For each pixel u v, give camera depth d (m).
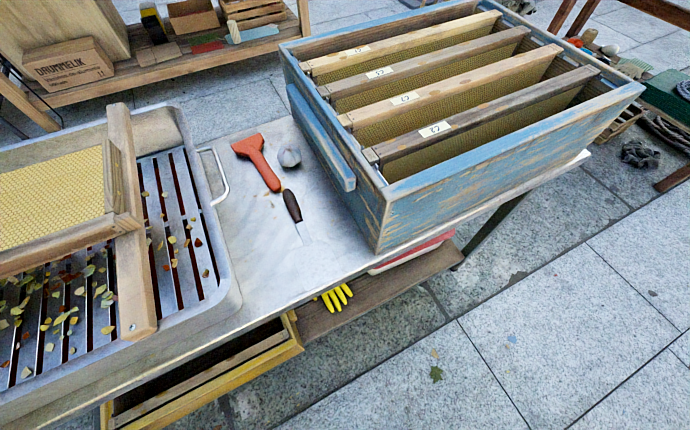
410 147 0.392
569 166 0.590
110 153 0.385
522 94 0.452
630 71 1.470
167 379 0.870
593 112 0.425
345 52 0.520
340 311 0.978
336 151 0.425
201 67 1.781
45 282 0.404
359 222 0.486
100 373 0.360
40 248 0.307
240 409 0.970
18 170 0.367
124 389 0.387
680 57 2.143
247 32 1.882
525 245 1.299
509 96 0.450
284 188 0.554
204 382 0.733
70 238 0.314
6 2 1.341
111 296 0.399
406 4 2.605
